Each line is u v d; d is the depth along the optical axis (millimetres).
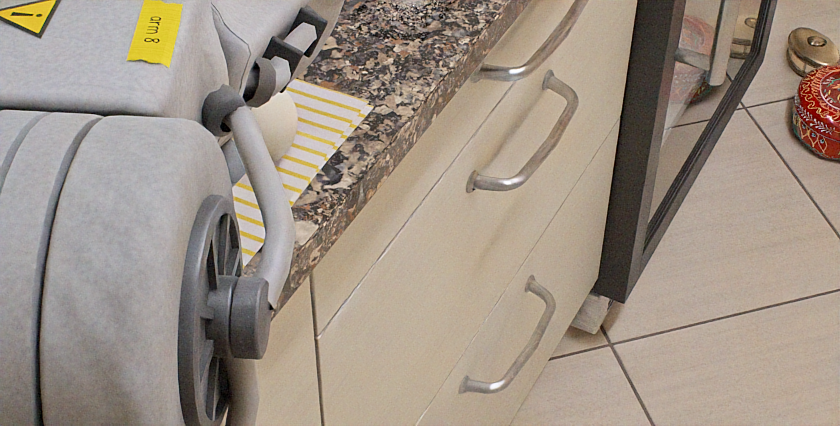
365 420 1151
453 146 1112
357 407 1121
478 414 1489
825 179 2173
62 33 275
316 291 958
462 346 1340
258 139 282
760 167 2193
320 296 967
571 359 1909
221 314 246
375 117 896
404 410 1240
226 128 303
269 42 342
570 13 1144
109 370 219
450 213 1165
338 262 976
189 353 232
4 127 238
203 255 236
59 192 229
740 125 2266
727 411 1846
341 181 852
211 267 245
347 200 847
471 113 1124
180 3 284
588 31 1357
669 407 1850
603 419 1836
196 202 241
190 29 282
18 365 219
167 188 228
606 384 1878
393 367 1169
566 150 1439
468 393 1421
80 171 228
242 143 281
